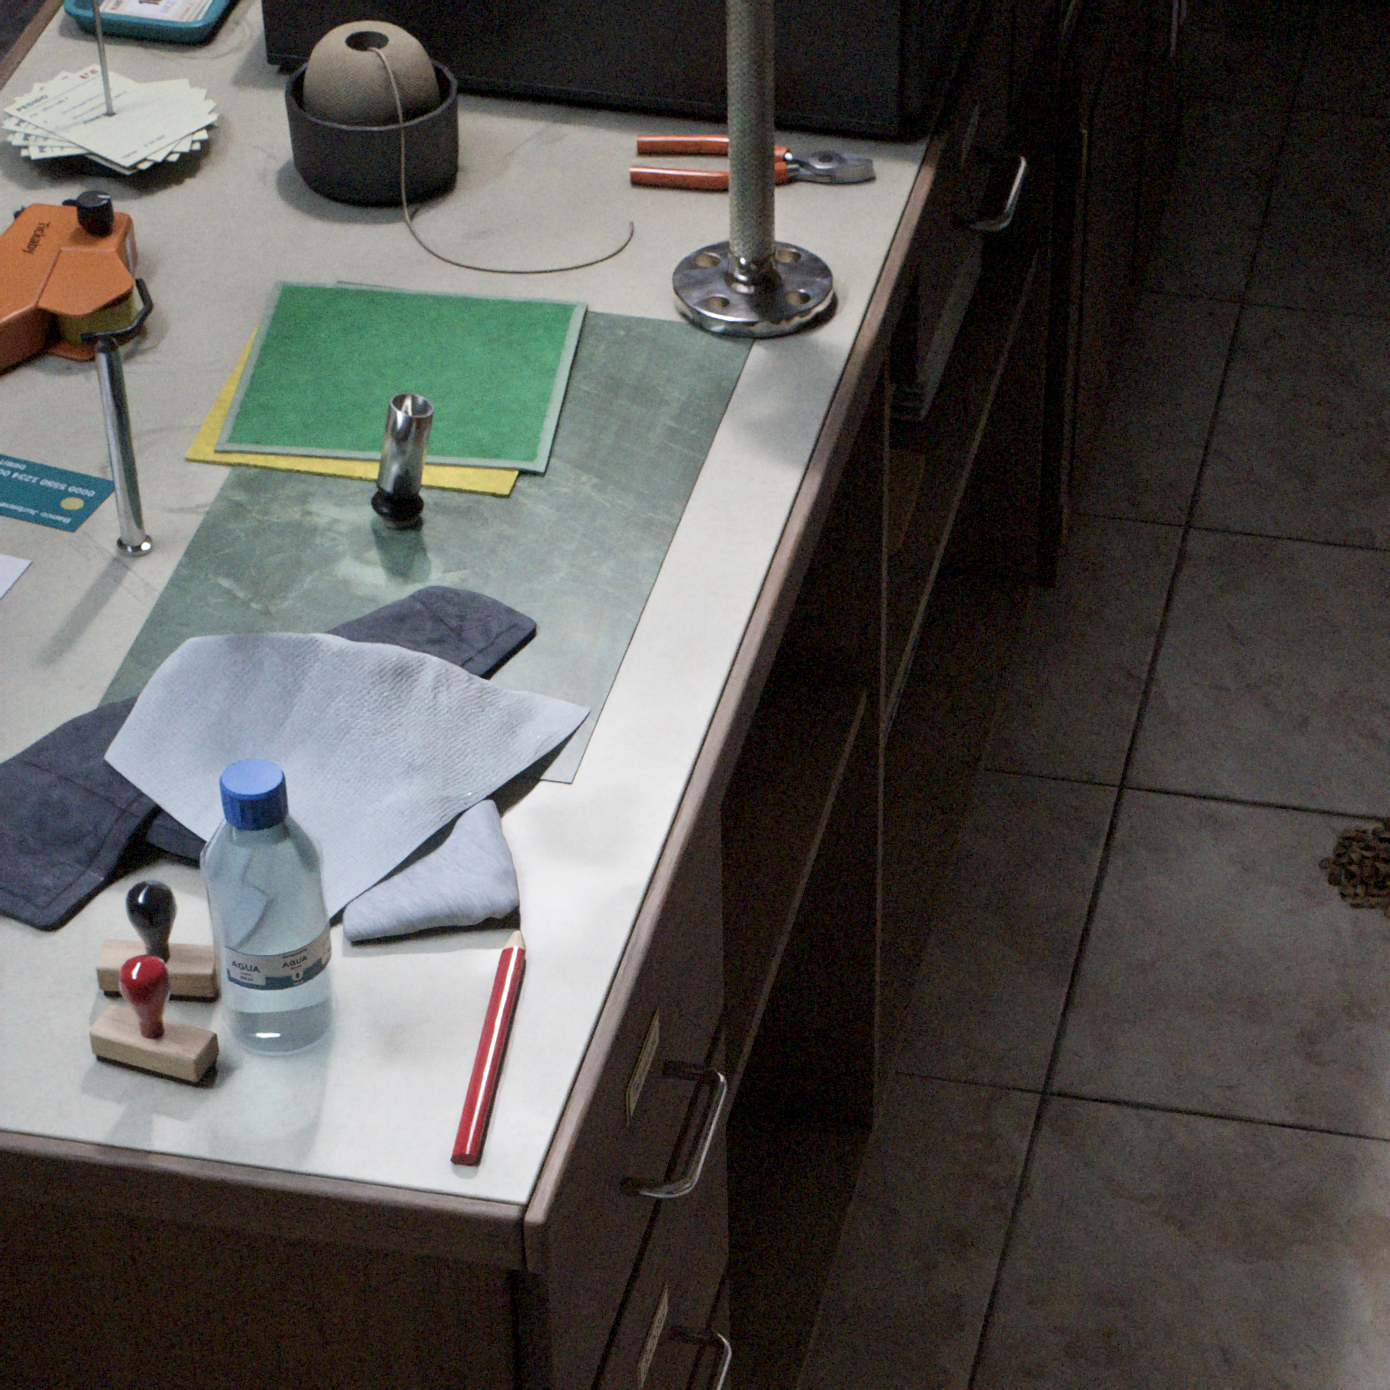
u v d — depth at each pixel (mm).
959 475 3221
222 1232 1959
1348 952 3499
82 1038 1969
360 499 2310
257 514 2296
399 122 2519
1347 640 3835
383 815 2067
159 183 2562
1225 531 3963
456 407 2373
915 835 3442
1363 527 3973
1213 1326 3163
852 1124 3175
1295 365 4185
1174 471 4038
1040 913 3530
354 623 2175
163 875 2061
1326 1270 3211
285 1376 2022
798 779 2800
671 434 2365
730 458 2350
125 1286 1998
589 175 2582
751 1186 3120
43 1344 2039
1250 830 3620
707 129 2627
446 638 2186
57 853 2056
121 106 2586
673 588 2254
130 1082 1946
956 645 3643
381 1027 1979
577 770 2132
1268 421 4108
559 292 2479
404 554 2271
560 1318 2012
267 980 1926
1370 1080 3378
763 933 2678
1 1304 2024
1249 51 4671
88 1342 2032
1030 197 3451
